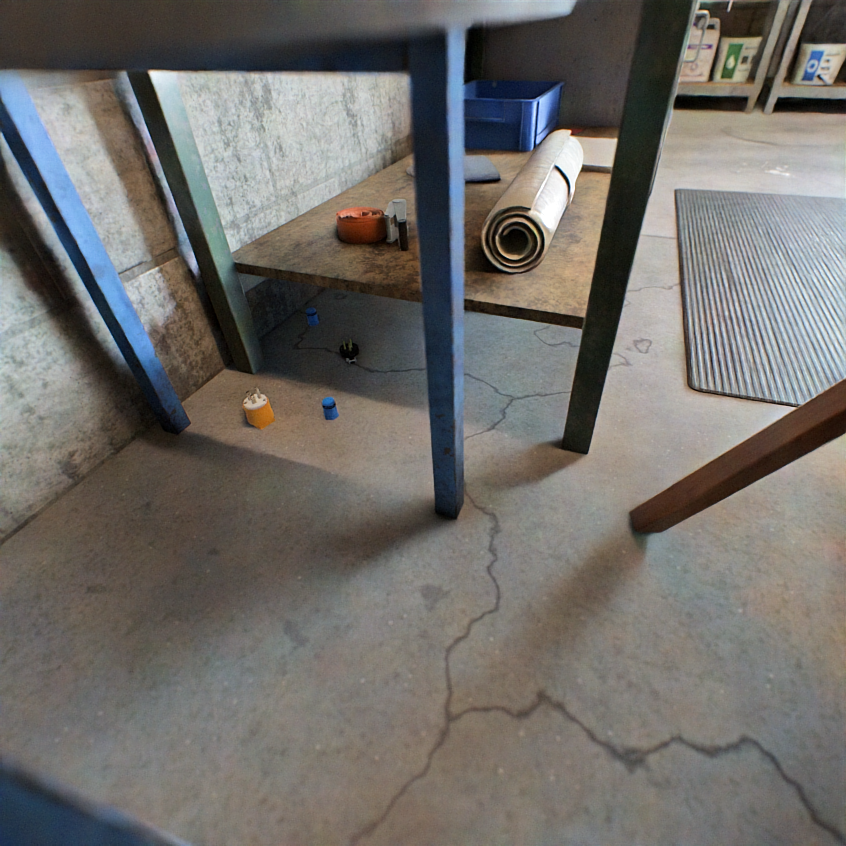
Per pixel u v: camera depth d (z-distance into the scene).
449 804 0.400
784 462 0.508
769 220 1.404
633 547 0.584
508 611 0.526
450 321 0.433
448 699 0.461
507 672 0.478
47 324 0.600
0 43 0.053
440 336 0.448
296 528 0.616
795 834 0.382
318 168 1.015
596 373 0.613
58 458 0.648
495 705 0.456
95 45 0.062
